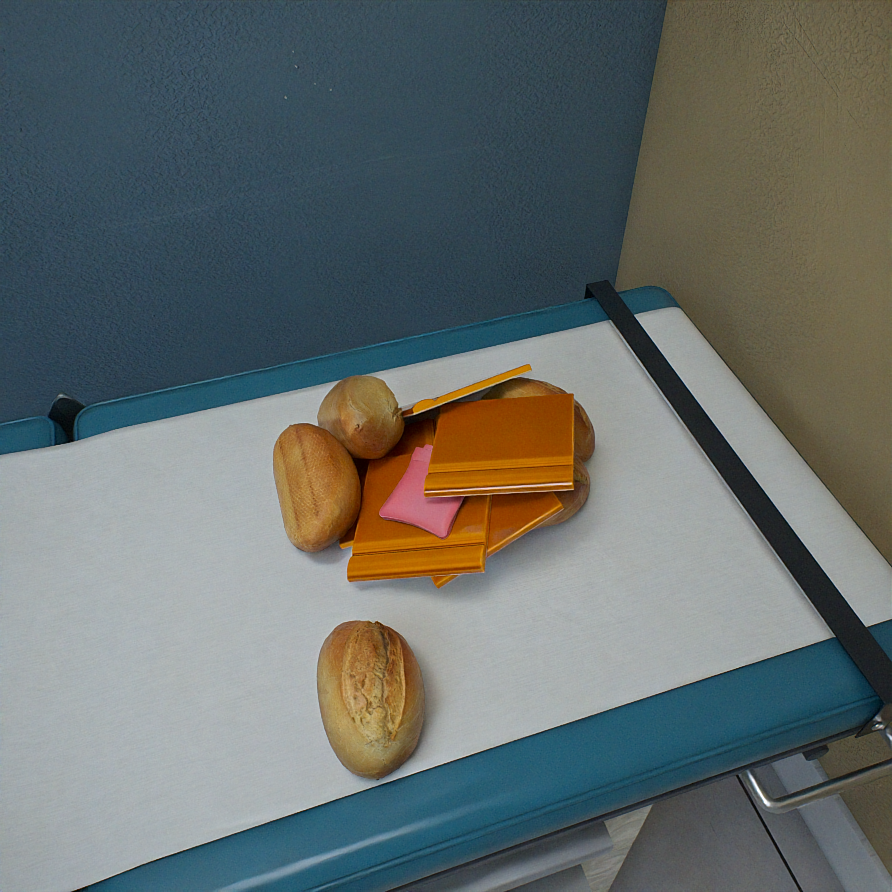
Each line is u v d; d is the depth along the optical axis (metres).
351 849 0.717
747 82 1.199
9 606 0.875
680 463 1.000
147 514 0.952
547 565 0.903
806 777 1.462
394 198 1.447
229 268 1.445
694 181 1.386
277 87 1.249
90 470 1.002
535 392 0.957
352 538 0.910
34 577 0.901
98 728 0.789
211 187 1.329
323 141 1.332
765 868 1.454
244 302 1.506
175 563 0.908
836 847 1.424
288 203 1.391
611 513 0.951
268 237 1.425
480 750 0.768
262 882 0.701
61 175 1.245
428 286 1.611
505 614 0.863
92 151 1.233
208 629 0.853
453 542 0.838
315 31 1.209
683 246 1.465
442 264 1.583
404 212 1.474
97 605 0.877
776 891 1.430
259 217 1.393
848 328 1.115
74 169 1.244
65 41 1.121
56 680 0.823
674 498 0.965
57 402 1.085
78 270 1.362
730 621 0.857
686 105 1.358
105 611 0.871
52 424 1.065
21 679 0.821
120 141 1.235
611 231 1.655
